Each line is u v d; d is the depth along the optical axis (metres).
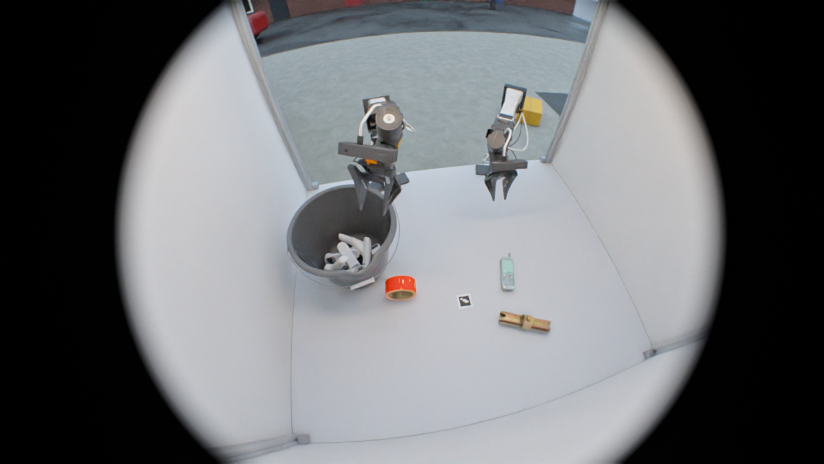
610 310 0.807
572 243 0.982
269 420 0.523
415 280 0.906
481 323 0.811
